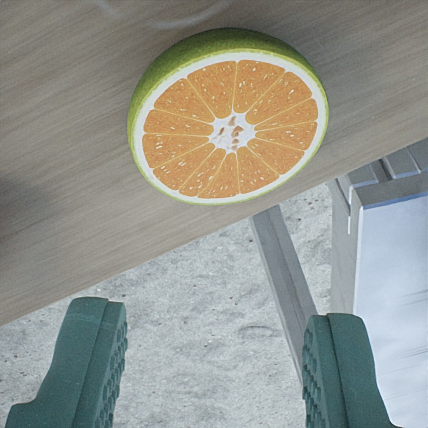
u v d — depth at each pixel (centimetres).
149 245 35.4
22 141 29.1
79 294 151.3
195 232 35.4
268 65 24.3
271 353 184.5
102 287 151.1
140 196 32.8
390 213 36.3
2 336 156.8
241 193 28.7
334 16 27.7
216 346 176.7
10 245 33.4
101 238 34.3
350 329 13.6
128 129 25.5
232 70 24.2
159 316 162.7
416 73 30.7
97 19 25.7
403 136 33.4
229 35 24.0
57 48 26.3
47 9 25.0
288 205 143.9
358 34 28.5
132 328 164.1
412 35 29.1
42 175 30.7
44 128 28.9
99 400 11.5
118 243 34.9
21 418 10.8
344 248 42.2
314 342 13.6
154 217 34.0
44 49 26.2
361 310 42.5
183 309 162.5
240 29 24.6
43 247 34.0
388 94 31.3
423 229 37.9
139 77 28.0
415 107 32.1
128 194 32.6
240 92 24.9
